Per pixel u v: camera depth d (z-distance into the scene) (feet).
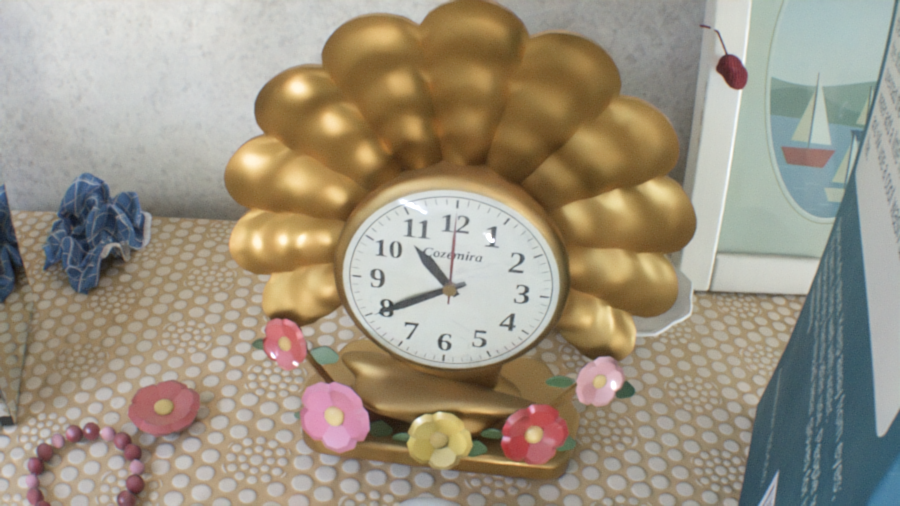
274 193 0.950
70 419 1.103
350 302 0.990
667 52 1.532
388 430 1.094
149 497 0.997
